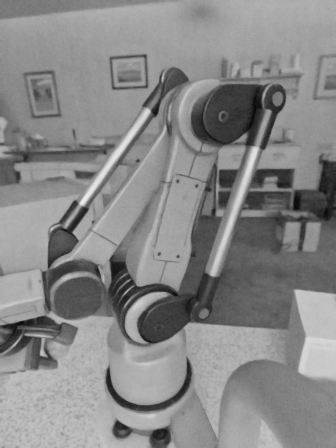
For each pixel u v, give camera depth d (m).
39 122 3.883
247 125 0.247
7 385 0.469
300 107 3.337
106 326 0.597
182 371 0.329
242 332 0.565
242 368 0.147
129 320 0.281
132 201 0.284
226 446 0.184
